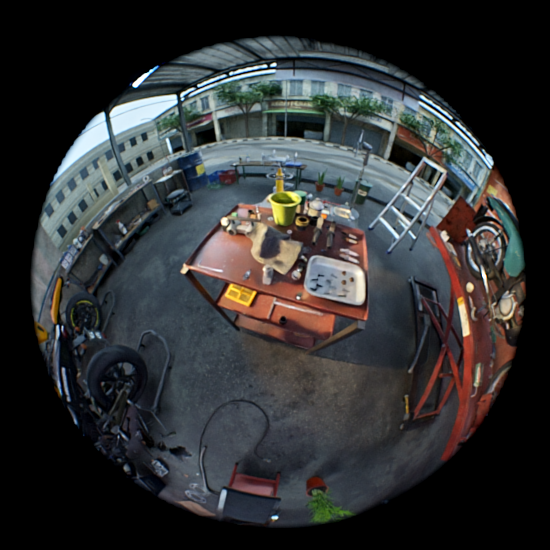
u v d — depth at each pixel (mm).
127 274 1432
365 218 2018
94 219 980
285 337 994
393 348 1005
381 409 726
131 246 1700
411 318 1140
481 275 378
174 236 1778
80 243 824
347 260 476
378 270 1460
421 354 924
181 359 969
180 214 2053
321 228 530
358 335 1097
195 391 841
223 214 1993
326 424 725
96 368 316
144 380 723
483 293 851
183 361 962
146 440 432
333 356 1018
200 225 1873
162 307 1208
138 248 1706
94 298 861
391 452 424
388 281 1383
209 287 1338
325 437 661
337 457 531
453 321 1042
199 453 513
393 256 1591
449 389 498
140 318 1124
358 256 492
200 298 1275
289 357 1026
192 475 331
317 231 518
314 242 514
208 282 1367
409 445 397
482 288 889
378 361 962
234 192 2413
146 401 692
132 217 1788
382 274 1432
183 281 1372
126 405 456
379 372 909
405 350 977
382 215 1622
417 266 1521
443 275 1455
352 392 850
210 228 1819
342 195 2422
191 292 1306
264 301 748
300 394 873
